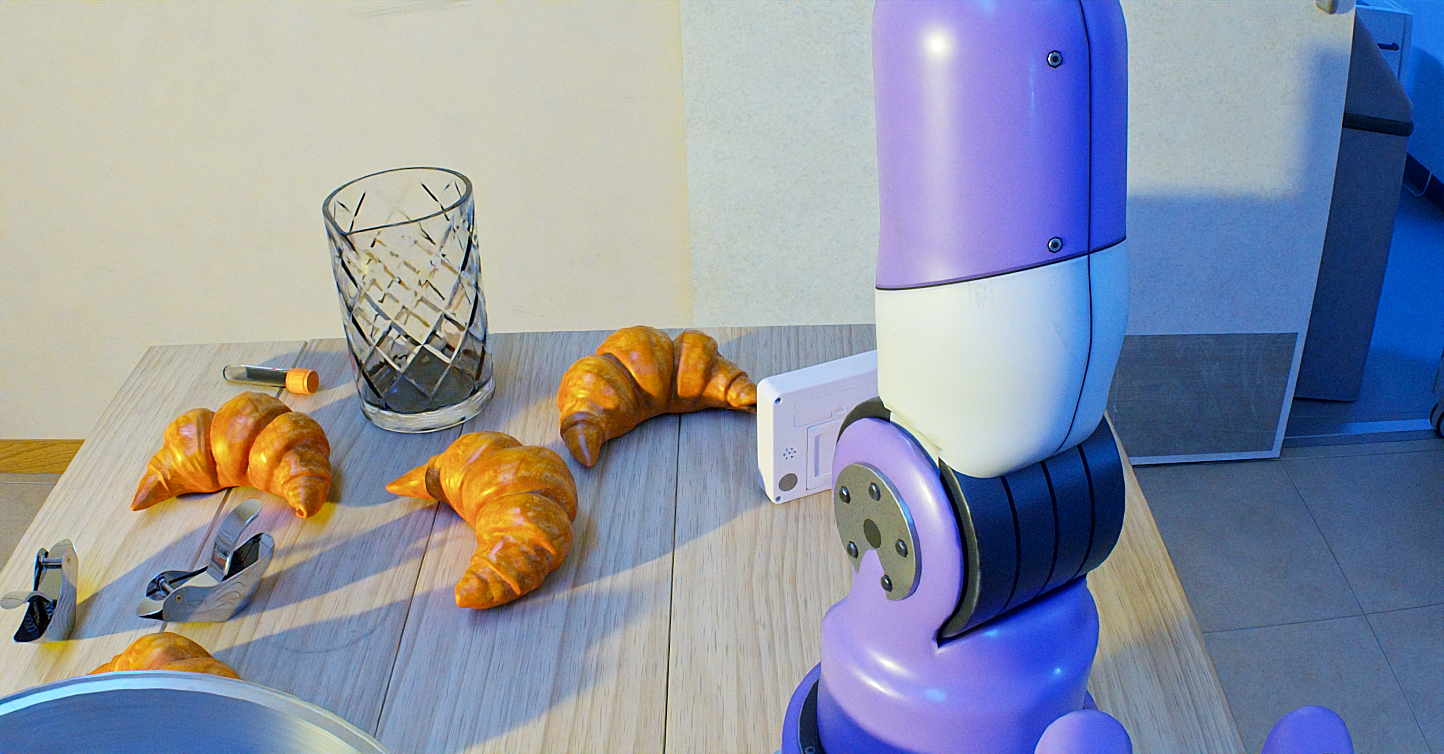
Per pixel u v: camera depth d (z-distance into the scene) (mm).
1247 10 1755
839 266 1999
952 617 363
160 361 905
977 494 344
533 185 1986
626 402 778
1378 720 1608
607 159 1963
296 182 1982
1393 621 1788
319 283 2077
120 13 1822
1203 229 1951
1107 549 374
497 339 913
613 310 2100
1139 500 720
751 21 1796
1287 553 1965
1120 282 324
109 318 2114
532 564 656
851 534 384
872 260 1993
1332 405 2347
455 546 708
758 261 1996
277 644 637
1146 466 2208
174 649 566
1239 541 2003
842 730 411
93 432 821
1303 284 1998
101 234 2027
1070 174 301
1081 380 327
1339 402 2355
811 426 716
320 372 881
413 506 742
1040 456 343
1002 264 310
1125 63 304
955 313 319
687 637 639
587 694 606
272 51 1866
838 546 698
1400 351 2521
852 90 1849
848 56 1821
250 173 1973
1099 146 301
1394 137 2033
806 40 1810
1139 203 1931
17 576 682
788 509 729
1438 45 3111
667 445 790
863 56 1821
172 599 619
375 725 587
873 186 1928
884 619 380
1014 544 348
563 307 2098
